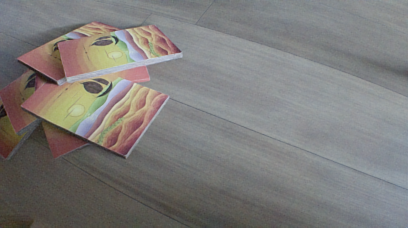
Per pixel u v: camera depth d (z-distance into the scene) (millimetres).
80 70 350
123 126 337
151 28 468
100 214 340
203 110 405
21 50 506
